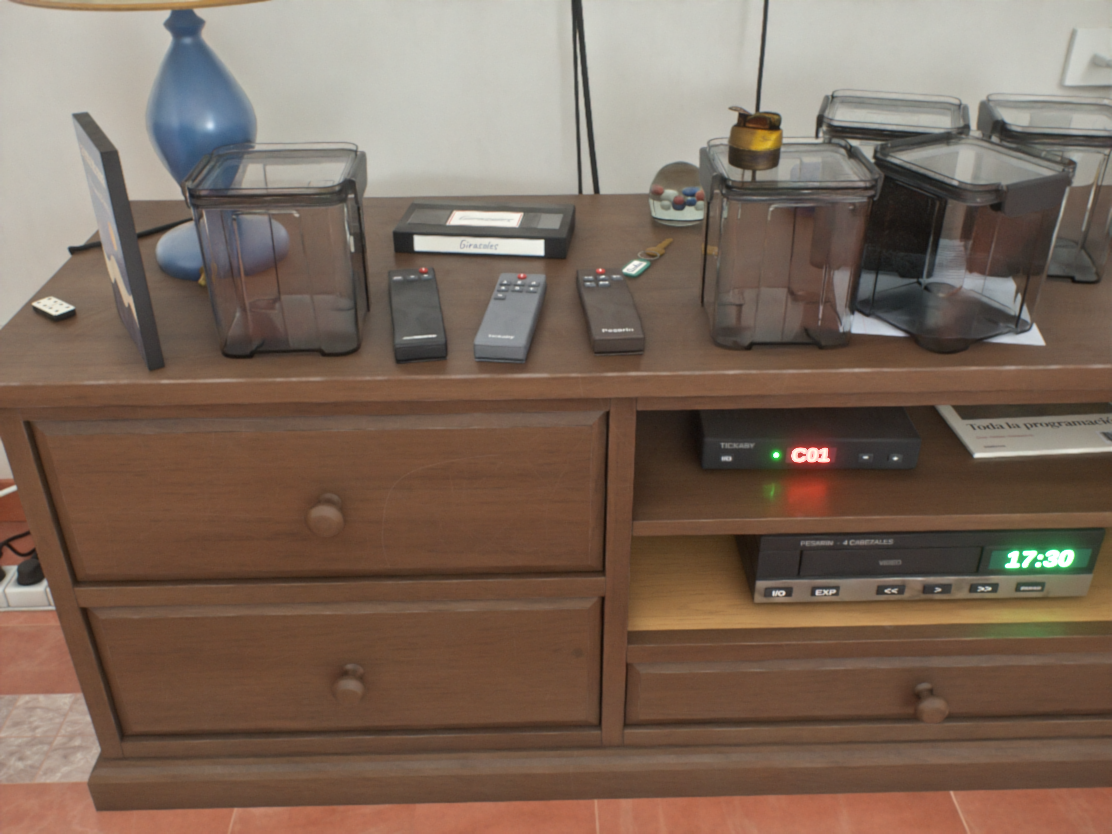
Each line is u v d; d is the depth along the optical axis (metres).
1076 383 0.917
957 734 1.165
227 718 1.127
